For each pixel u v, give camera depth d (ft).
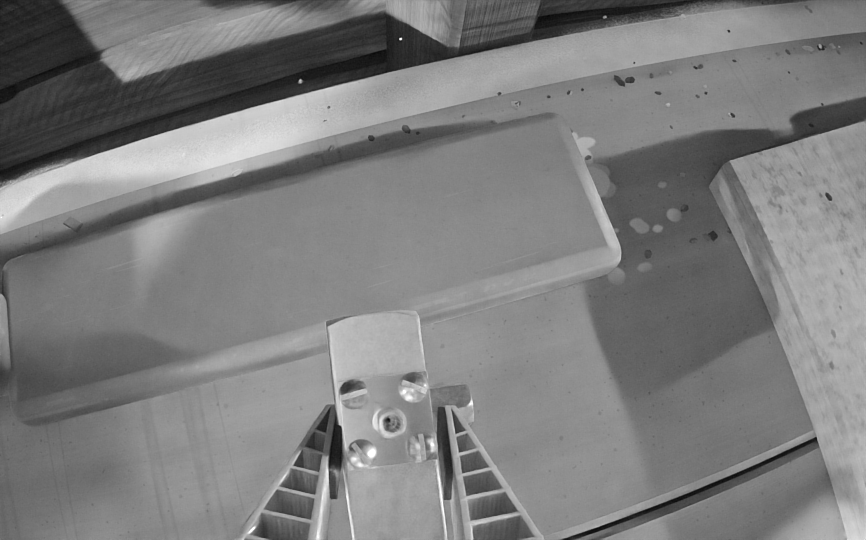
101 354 0.780
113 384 0.769
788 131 0.968
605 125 0.966
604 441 0.802
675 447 0.797
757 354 0.839
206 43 1.617
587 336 0.851
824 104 0.991
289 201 0.855
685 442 0.799
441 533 0.605
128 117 1.822
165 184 0.933
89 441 0.798
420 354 0.630
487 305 0.832
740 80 1.002
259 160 0.946
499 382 0.830
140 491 0.777
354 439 0.557
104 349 0.783
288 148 0.952
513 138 0.888
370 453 0.549
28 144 1.749
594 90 0.989
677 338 0.849
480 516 0.509
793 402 0.814
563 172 0.869
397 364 0.626
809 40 1.042
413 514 0.606
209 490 0.780
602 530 0.771
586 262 0.828
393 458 0.558
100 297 0.808
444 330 0.855
